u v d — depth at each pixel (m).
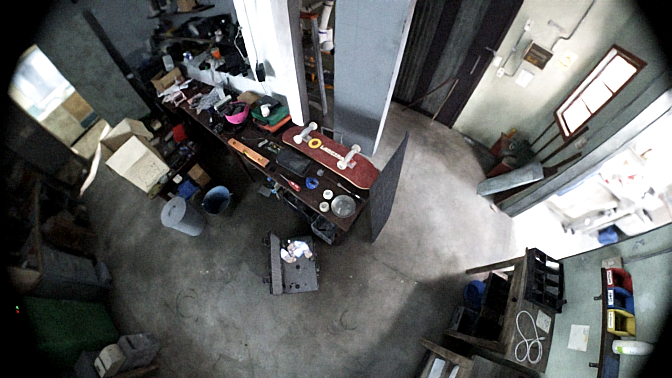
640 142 0.949
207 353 1.183
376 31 1.133
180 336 1.212
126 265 1.434
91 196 1.783
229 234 1.757
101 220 1.634
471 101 2.255
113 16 1.444
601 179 1.319
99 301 1.167
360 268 1.683
